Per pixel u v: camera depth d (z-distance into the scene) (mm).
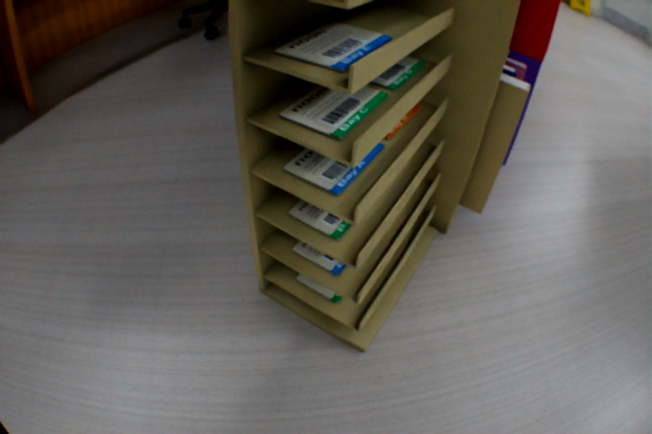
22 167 894
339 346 638
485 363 617
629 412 486
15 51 934
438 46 626
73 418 427
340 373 597
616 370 573
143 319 623
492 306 716
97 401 471
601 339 638
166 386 531
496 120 680
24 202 789
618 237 881
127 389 507
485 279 768
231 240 798
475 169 766
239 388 555
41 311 572
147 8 1970
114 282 672
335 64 377
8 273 612
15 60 967
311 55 391
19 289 592
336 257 509
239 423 505
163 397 514
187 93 1258
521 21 552
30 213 765
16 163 905
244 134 462
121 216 809
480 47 585
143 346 580
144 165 955
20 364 462
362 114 463
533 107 1406
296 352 621
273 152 535
